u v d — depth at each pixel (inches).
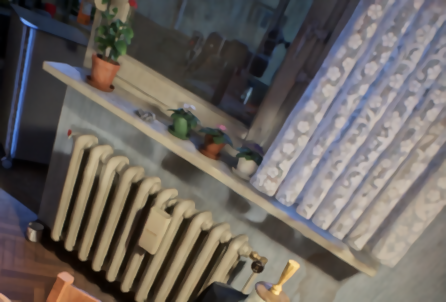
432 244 56.74
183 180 71.31
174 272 71.45
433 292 58.95
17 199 99.63
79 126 77.45
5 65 105.11
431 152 45.07
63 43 93.80
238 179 62.15
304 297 68.71
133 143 73.29
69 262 89.31
